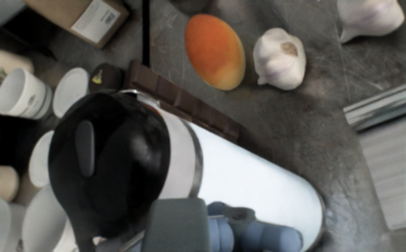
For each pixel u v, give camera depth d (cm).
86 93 71.7
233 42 49.6
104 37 72.4
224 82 48.9
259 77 49.2
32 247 55.6
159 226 9.1
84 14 67.5
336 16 45.6
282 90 46.7
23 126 82.1
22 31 91.0
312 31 46.8
